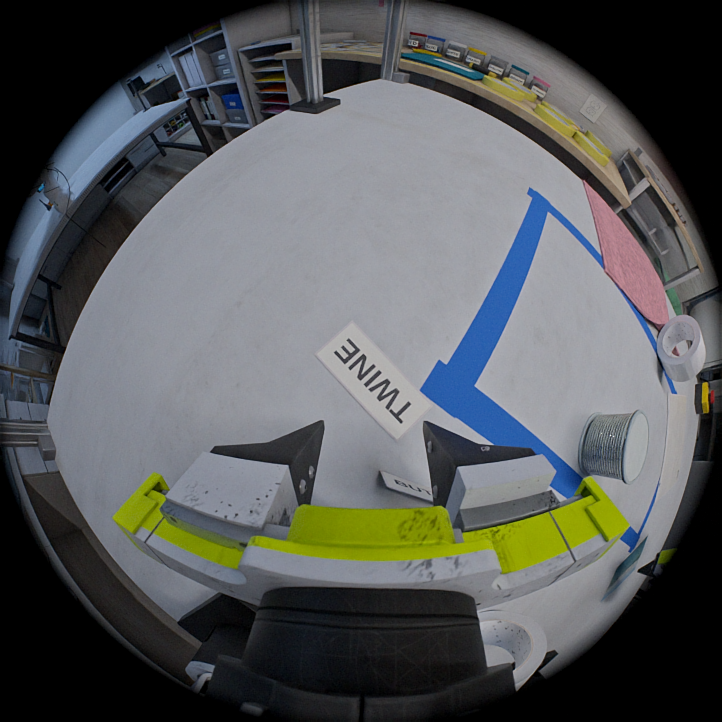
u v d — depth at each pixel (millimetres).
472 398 168
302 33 92
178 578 127
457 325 177
